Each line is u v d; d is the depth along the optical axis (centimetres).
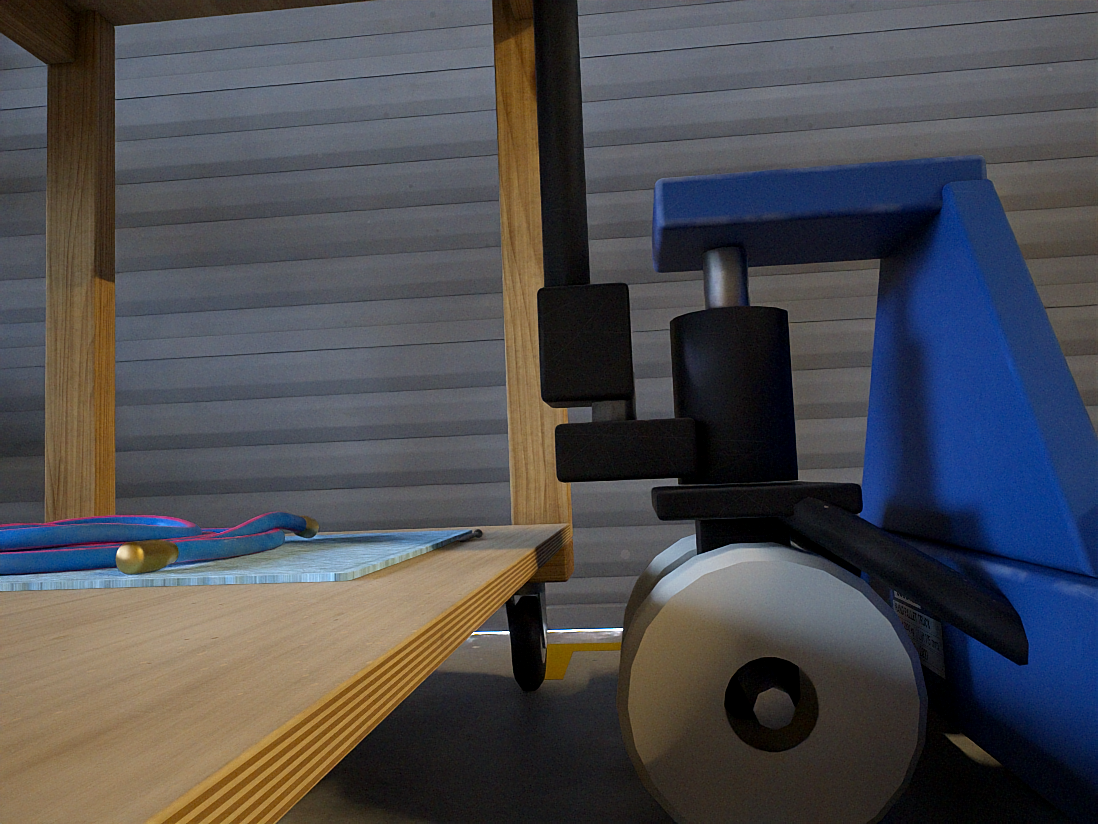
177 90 137.2
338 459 128.6
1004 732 44.0
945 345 53.6
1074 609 36.2
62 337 96.5
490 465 126.2
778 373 56.4
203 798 13.9
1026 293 46.9
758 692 47.7
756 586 48.8
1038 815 52.9
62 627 31.5
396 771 65.9
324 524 128.1
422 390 128.7
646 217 127.5
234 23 137.5
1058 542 40.3
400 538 68.8
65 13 97.4
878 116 125.5
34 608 37.4
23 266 137.2
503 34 93.9
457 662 104.9
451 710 82.9
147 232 135.7
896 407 64.2
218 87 136.5
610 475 55.6
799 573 48.6
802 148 126.0
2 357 135.8
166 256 134.8
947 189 52.2
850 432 121.4
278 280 132.6
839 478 121.2
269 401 130.9
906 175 53.2
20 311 136.7
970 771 60.8
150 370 132.7
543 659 89.3
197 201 134.9
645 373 125.3
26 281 137.4
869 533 46.4
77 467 95.1
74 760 15.4
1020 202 122.6
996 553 47.6
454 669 101.1
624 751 68.4
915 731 47.4
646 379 125.5
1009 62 124.4
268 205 133.8
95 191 97.5
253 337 131.9
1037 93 123.2
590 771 64.1
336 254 132.5
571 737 72.7
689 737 48.6
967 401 50.5
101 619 33.1
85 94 98.4
